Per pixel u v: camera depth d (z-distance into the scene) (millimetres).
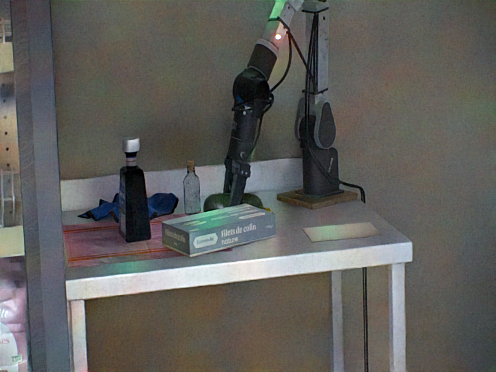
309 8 3033
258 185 3226
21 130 2268
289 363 3327
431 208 3347
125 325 3225
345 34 3235
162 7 3133
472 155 3349
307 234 2796
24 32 2245
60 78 3108
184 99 3176
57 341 2332
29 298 2312
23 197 2285
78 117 3129
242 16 3176
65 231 2938
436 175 3337
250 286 3277
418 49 3280
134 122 3159
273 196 3162
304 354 3332
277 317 3303
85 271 2619
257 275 2642
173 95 3169
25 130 2269
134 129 3161
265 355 3311
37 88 2262
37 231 2298
